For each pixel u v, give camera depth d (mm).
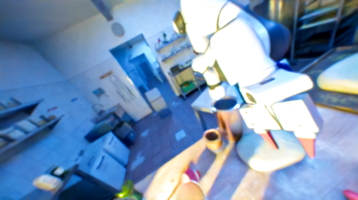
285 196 273
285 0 1673
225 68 216
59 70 2342
